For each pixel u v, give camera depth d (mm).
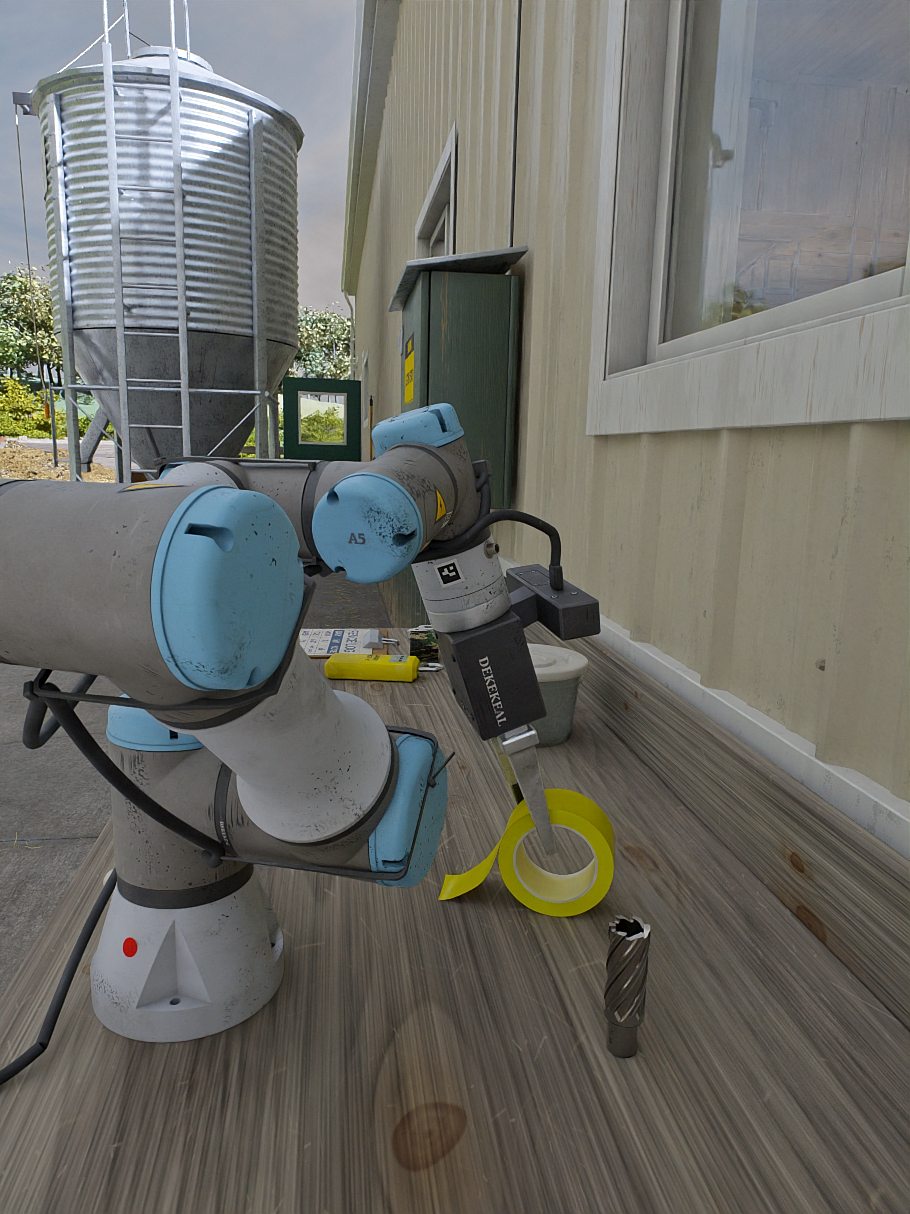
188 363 5824
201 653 275
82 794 2913
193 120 5458
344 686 1296
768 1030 538
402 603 5040
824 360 689
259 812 442
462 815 846
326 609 6380
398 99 5140
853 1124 464
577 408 1456
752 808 740
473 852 768
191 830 464
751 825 742
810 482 750
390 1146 441
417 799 475
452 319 1819
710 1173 430
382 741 455
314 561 513
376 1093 478
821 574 734
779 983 587
